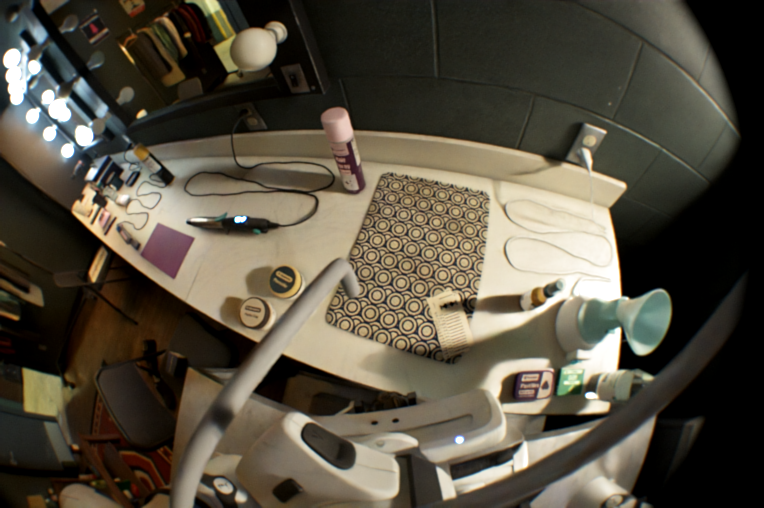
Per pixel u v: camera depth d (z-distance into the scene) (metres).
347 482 0.067
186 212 0.786
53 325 1.567
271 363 0.058
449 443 0.108
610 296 0.292
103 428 1.115
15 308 0.969
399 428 0.145
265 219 0.605
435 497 0.056
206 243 0.683
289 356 0.469
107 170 1.140
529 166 0.434
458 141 0.488
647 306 0.131
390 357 0.417
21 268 1.200
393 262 0.503
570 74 0.223
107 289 1.898
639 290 0.530
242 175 0.783
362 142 0.597
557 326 0.320
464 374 0.359
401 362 0.406
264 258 0.600
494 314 0.392
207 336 0.856
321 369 0.440
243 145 0.770
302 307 0.069
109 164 1.144
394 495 0.060
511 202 0.484
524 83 0.298
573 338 0.270
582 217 0.395
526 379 0.295
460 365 0.370
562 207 0.431
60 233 1.716
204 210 0.758
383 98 0.474
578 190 0.399
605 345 0.253
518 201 0.479
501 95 0.346
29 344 1.164
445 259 0.472
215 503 0.193
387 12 0.296
